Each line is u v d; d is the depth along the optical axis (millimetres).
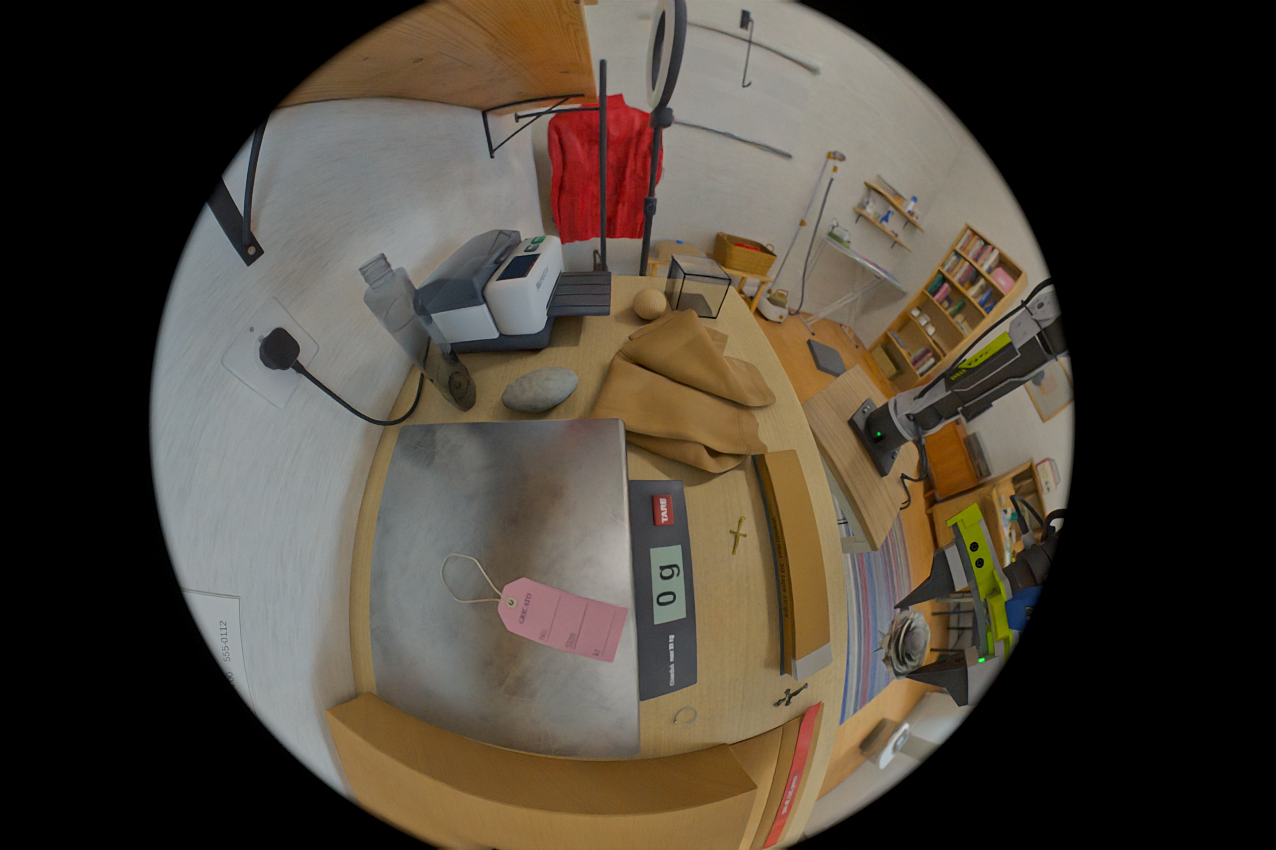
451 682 87
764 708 94
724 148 814
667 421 217
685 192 1161
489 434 193
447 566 136
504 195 480
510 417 247
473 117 205
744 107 502
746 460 226
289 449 98
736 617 151
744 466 223
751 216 1239
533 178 656
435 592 125
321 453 138
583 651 113
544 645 115
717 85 410
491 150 322
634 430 217
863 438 298
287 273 65
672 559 163
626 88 516
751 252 1217
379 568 125
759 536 187
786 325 1789
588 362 287
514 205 563
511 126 356
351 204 102
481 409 252
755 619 147
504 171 431
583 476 177
